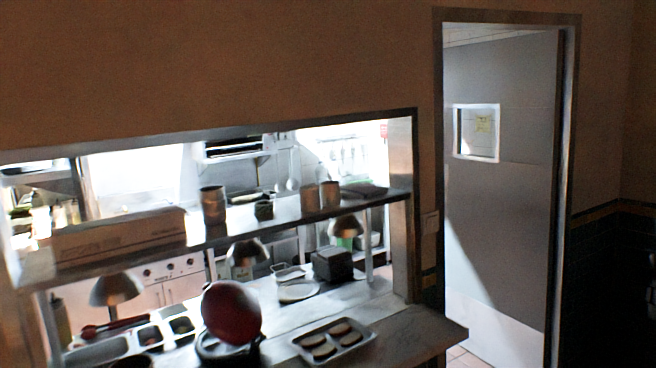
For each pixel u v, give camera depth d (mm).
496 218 2472
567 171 2108
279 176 3975
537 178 2200
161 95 1069
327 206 1468
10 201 5995
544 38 2044
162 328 1589
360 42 1359
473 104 2478
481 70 2392
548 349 2371
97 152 1012
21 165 2512
